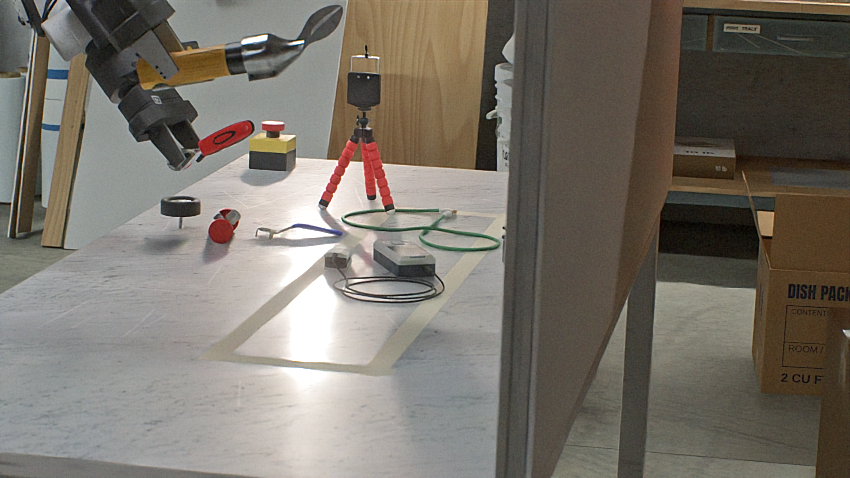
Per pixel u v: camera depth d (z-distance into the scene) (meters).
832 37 6.267
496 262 2.894
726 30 6.316
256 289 2.683
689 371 5.269
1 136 7.010
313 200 3.296
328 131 6.405
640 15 2.674
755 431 4.775
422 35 6.866
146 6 2.468
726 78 7.090
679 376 5.219
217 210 3.188
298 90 6.461
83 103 6.538
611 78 2.351
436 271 2.825
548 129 1.819
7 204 7.076
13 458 1.986
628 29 2.518
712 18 6.374
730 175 6.594
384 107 6.872
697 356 5.418
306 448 2.031
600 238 2.364
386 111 6.870
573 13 1.936
